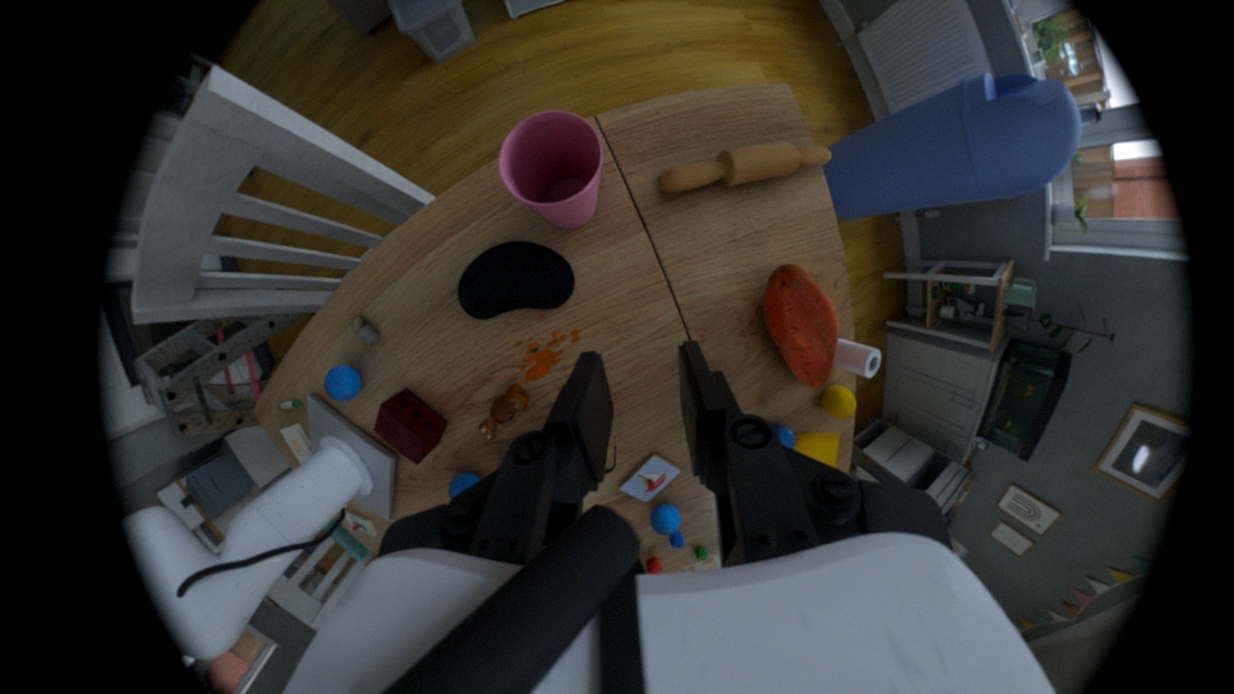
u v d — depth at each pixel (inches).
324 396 8.15
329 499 6.46
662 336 10.99
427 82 20.54
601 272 9.74
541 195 7.92
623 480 13.00
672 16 23.80
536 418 11.03
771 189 9.81
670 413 12.22
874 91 30.04
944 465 36.50
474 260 8.39
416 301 8.42
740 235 10.25
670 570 17.09
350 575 14.25
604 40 24.38
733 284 10.88
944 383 37.99
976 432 31.37
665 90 29.26
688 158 8.87
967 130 10.61
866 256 45.04
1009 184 9.87
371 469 9.41
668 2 22.44
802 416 14.25
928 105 13.82
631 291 10.18
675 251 10.01
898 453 45.34
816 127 34.35
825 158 8.54
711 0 22.74
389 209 9.93
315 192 20.09
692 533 15.75
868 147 25.14
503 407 9.18
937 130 14.10
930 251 39.94
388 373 8.91
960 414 34.72
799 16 24.54
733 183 8.64
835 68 29.78
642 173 8.80
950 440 38.03
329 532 6.06
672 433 12.60
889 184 25.42
